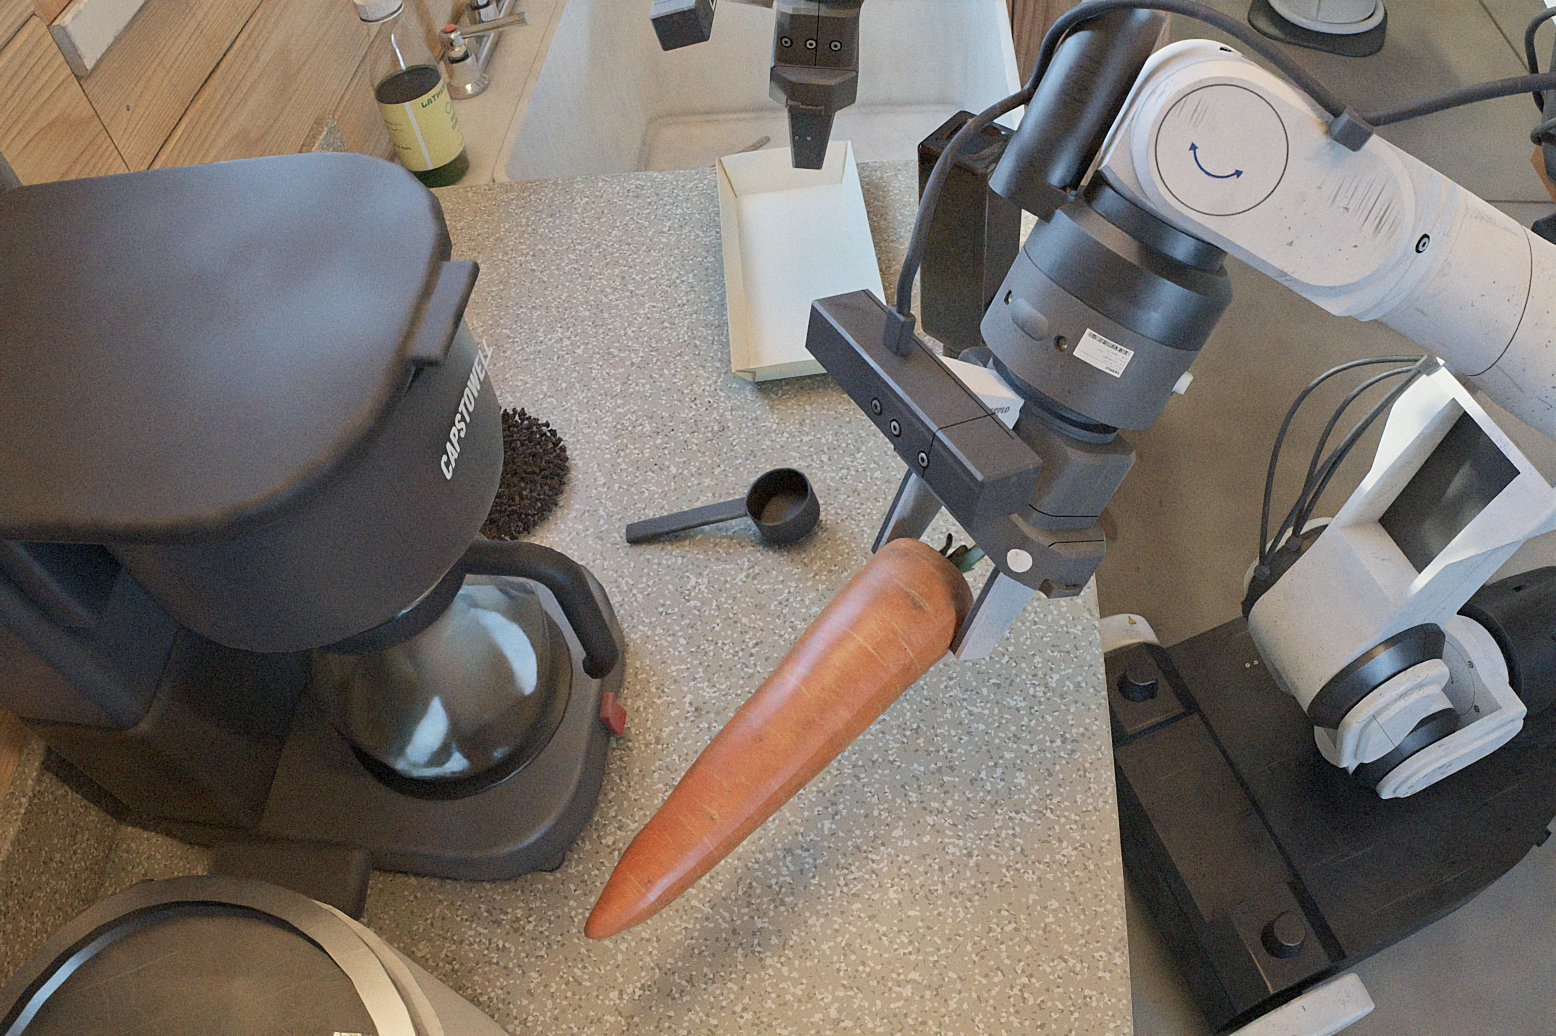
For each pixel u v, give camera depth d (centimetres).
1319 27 249.1
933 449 43.7
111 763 54.9
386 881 63.1
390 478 40.7
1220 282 44.7
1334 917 123.4
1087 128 44.1
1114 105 43.9
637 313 88.3
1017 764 63.2
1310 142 38.1
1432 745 117.3
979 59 132.6
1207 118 38.9
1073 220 44.6
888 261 88.6
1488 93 34.4
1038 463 42.5
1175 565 174.0
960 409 44.3
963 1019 55.3
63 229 46.3
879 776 63.8
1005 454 42.6
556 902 61.4
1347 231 39.1
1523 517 77.9
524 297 91.0
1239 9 265.4
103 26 65.0
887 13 145.9
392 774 61.8
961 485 42.6
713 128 158.9
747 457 78.5
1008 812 61.6
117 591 48.9
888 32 148.0
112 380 39.6
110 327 41.5
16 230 47.0
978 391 46.3
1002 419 48.4
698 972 58.3
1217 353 198.6
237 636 43.3
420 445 41.5
